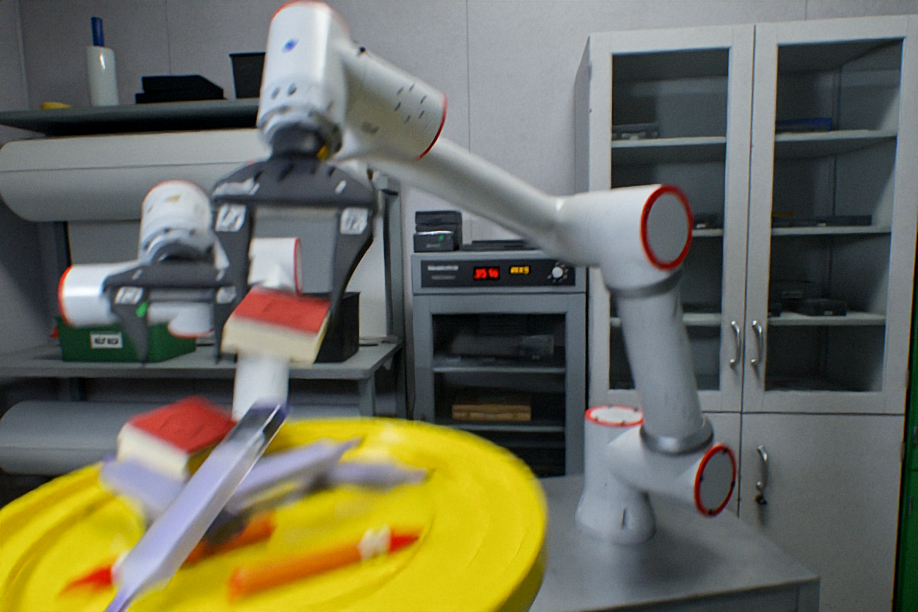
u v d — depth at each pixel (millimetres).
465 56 2085
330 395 2289
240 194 486
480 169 799
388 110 597
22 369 1797
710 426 915
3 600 273
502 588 253
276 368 1030
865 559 1673
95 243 2250
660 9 1994
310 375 1692
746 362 1648
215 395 2345
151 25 2203
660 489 940
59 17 2241
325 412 1866
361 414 1713
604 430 1026
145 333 515
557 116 2072
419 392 1705
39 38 2259
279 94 512
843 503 1662
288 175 500
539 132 2086
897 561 1693
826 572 1689
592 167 1636
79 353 1849
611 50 1596
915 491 1636
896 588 1699
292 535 331
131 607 266
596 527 1038
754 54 1558
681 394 872
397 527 335
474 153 2120
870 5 1920
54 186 1928
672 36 1574
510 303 1645
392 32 2105
